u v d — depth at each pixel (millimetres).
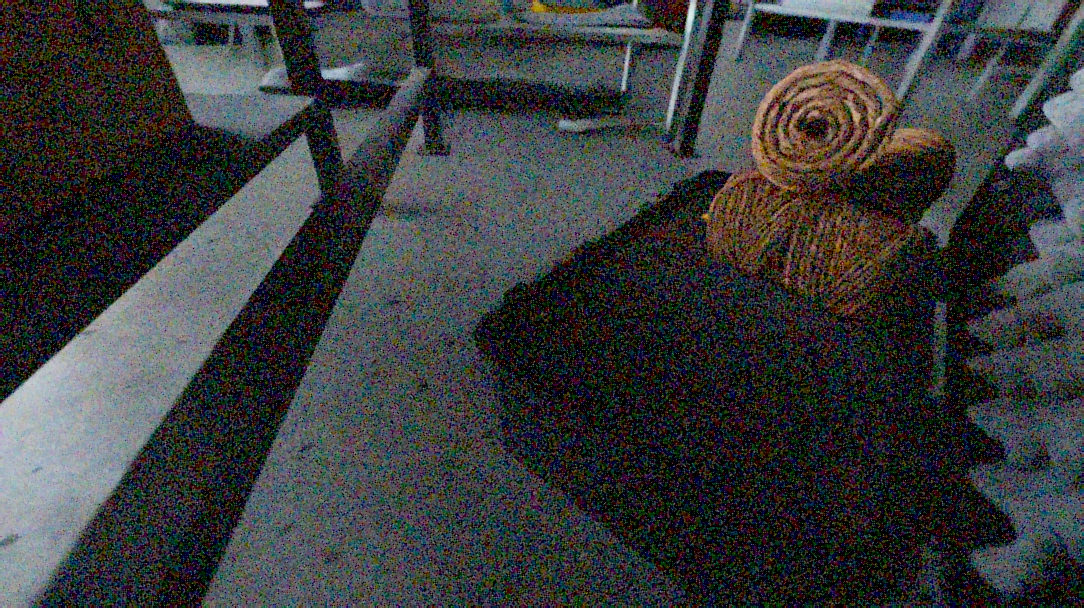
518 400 329
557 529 355
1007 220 359
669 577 321
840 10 2028
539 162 1048
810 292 381
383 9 1060
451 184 912
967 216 483
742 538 242
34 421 409
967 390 284
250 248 671
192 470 182
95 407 425
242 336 248
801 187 348
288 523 347
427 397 457
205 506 172
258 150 508
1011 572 178
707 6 969
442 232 744
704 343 356
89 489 361
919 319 380
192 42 2082
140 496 172
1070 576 139
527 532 352
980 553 190
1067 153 326
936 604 325
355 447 405
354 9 1191
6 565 314
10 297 264
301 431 416
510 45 2721
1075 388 210
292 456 394
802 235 368
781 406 306
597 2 3925
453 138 1162
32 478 365
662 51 2885
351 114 1294
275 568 321
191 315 540
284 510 355
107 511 167
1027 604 152
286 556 328
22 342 248
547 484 386
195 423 201
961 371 303
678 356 342
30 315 254
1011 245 325
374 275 631
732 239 409
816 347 360
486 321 334
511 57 2334
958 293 387
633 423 288
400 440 414
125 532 162
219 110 604
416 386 468
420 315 564
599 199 891
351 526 348
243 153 479
